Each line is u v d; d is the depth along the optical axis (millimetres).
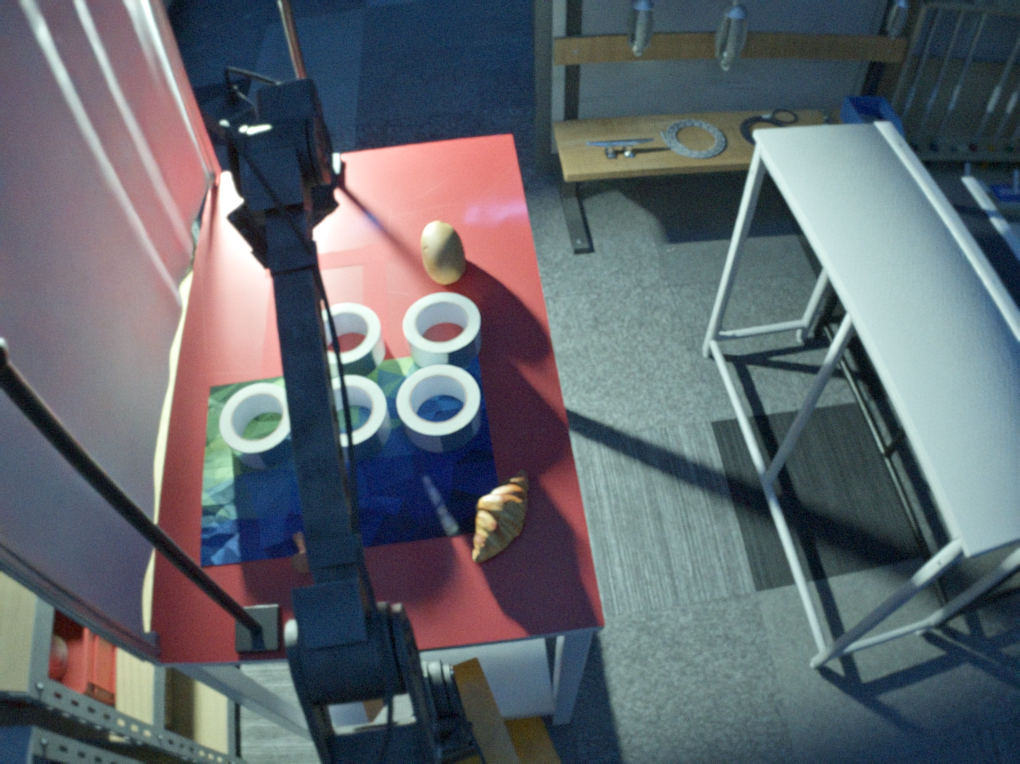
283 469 1042
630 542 1890
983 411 1154
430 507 1007
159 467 1466
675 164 2156
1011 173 2661
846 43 2085
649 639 1746
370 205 1341
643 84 2393
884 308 1282
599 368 2192
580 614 921
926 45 2173
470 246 1275
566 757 1592
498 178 1372
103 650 1192
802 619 1754
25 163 721
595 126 2262
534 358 1142
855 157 1521
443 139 2801
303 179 586
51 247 782
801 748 1572
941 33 2255
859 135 1567
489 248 1272
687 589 1814
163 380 1108
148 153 1108
